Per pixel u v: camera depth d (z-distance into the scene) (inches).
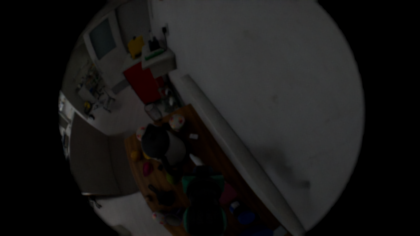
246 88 6.86
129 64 32.55
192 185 4.83
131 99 68.94
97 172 19.01
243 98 7.74
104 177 22.82
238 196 14.01
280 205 6.24
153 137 11.20
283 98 4.45
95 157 23.80
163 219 8.15
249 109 7.70
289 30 2.13
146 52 21.81
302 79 2.94
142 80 43.93
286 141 5.28
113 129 52.45
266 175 8.97
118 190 27.57
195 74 14.58
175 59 21.68
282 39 2.74
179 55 17.18
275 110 5.34
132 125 56.50
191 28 8.38
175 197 13.33
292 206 5.24
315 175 2.92
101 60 35.72
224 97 10.40
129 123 57.04
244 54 5.31
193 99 14.67
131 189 32.84
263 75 4.98
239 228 9.16
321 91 2.21
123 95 71.51
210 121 12.59
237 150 10.74
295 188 4.95
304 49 2.10
